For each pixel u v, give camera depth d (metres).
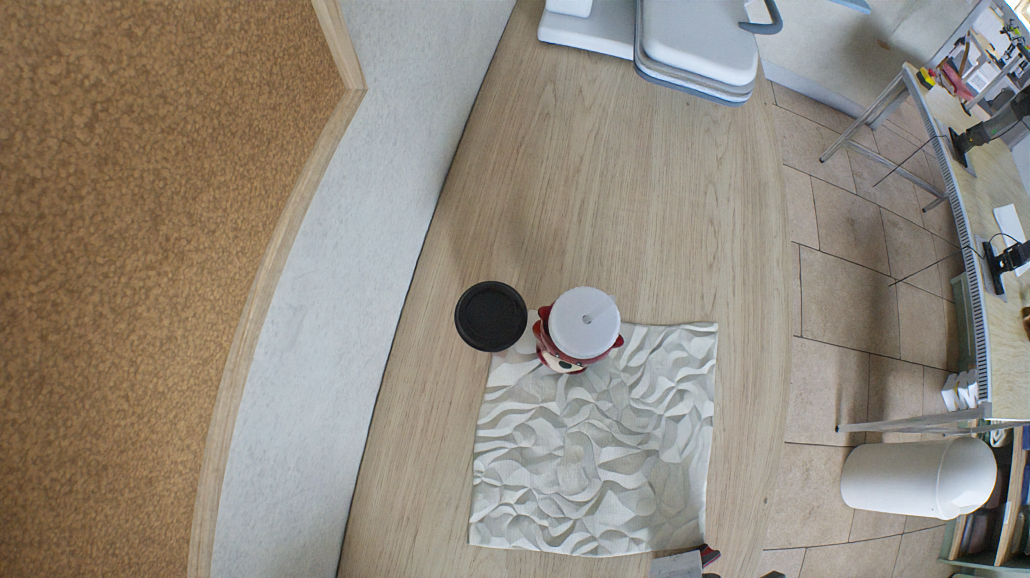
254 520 0.257
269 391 0.274
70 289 0.093
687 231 0.635
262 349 0.259
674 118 0.716
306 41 0.205
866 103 1.793
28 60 0.052
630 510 0.492
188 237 0.158
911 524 1.115
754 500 0.489
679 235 0.632
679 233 0.633
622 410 0.540
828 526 1.176
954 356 1.406
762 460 0.510
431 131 0.532
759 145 0.705
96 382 0.108
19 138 0.059
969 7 0.823
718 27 0.603
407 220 0.528
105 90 0.090
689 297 0.597
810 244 1.611
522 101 0.719
